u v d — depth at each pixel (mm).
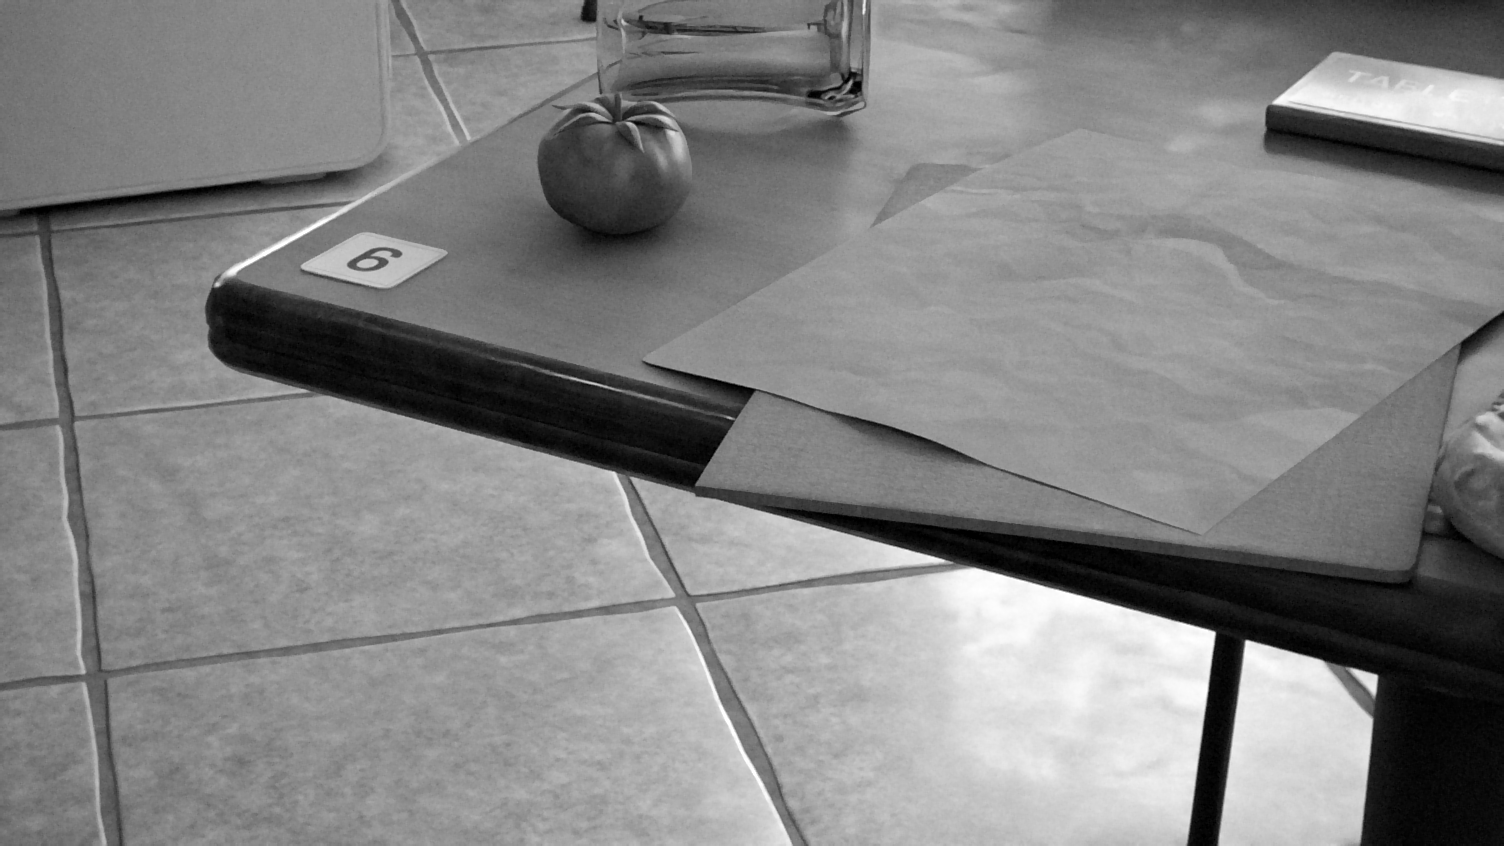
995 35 1301
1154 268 1048
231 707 2175
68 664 2231
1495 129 1161
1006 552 920
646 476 983
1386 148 1170
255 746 2127
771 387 967
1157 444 928
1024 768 2099
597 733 2142
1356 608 865
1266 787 2076
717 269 1067
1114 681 2206
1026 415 946
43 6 2942
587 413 984
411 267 1067
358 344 1027
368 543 2402
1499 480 858
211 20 3003
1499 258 1063
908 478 911
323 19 3040
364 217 1112
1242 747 2123
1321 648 875
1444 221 1093
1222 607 888
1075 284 1037
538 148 1094
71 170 3021
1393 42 1291
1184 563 889
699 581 2343
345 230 1101
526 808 2055
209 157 3062
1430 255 1064
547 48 3507
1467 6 1335
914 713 2166
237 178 3082
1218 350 991
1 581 2346
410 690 2196
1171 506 892
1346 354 989
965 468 916
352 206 1122
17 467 2526
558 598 2320
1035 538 912
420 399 1020
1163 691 2193
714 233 1097
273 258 1077
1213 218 1089
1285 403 956
